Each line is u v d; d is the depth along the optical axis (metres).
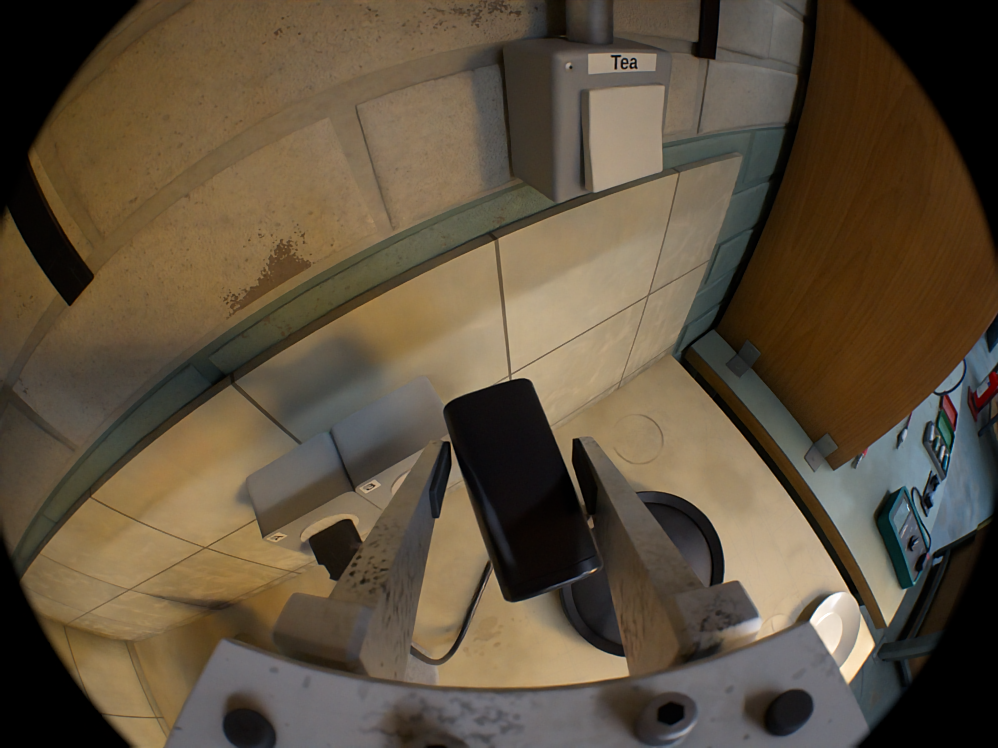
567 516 0.107
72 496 0.124
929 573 0.687
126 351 0.116
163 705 0.236
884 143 0.152
